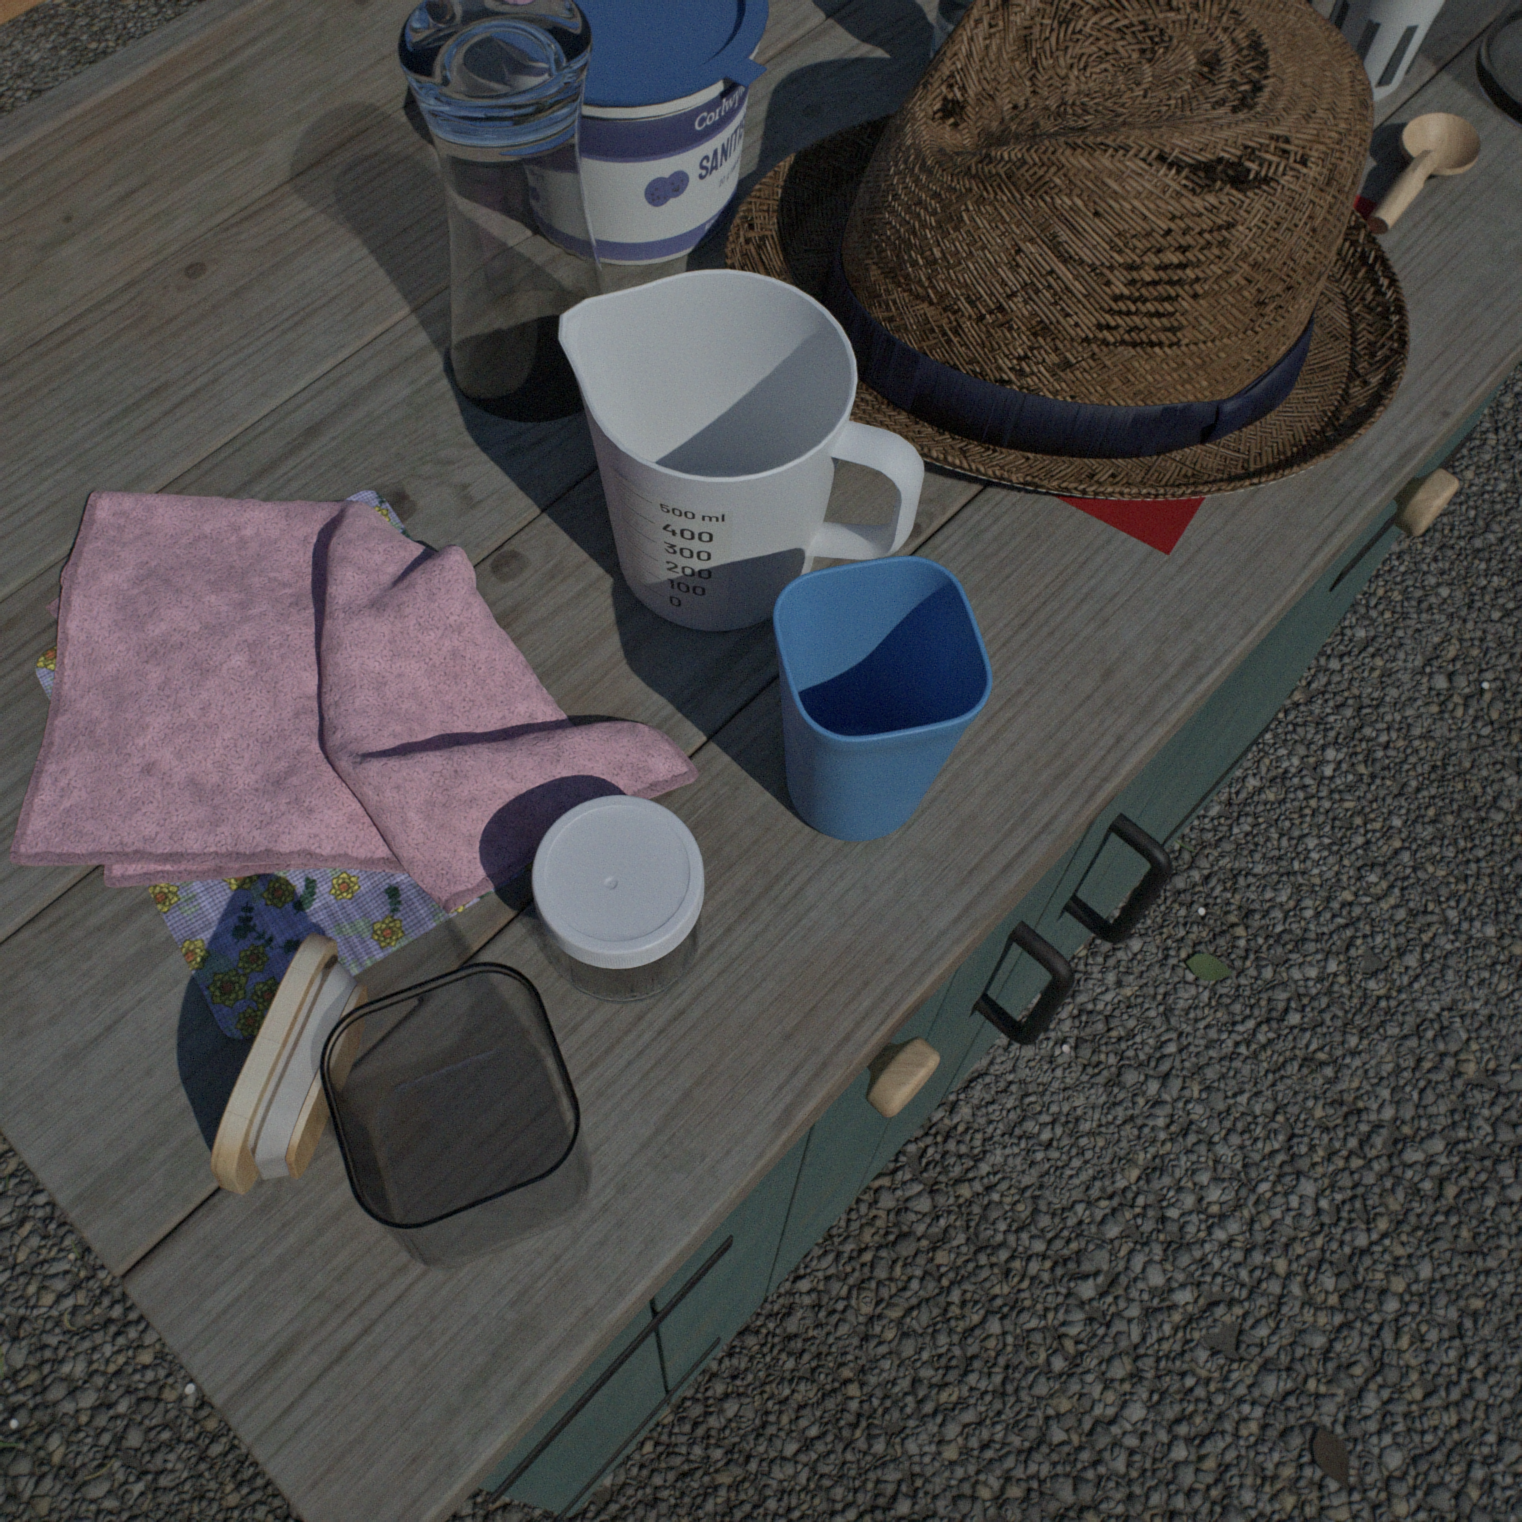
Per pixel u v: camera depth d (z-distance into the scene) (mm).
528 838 542
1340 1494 1214
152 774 556
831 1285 1291
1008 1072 1380
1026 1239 1309
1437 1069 1381
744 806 559
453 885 533
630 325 551
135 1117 504
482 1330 472
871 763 479
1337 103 554
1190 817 1334
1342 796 1515
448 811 535
